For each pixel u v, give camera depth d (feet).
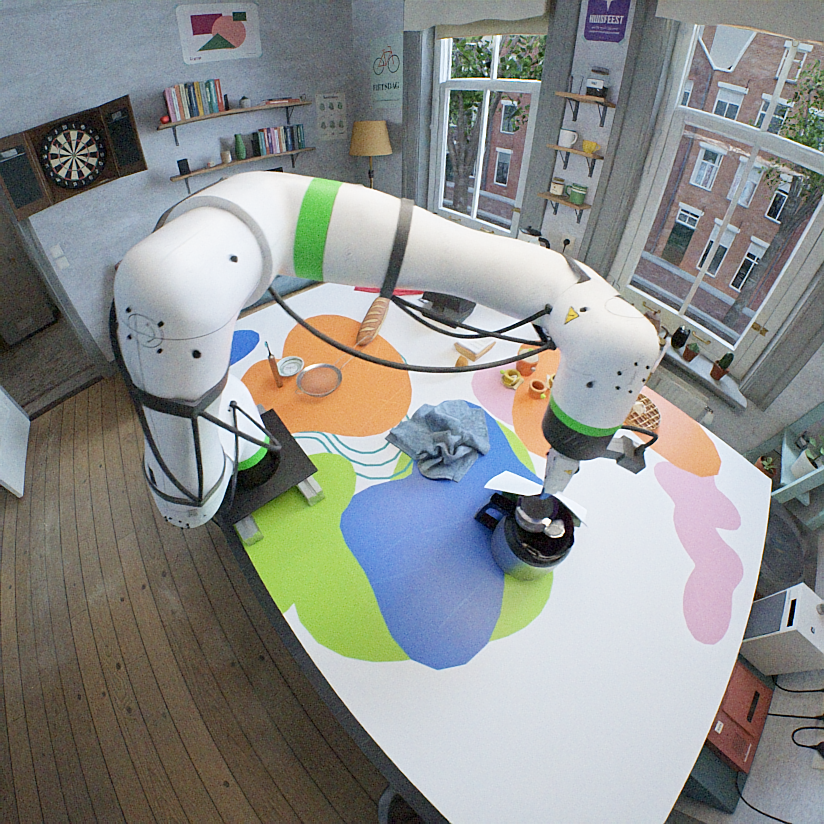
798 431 3.152
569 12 2.973
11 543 4.034
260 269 0.926
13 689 2.371
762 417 3.728
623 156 3.869
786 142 2.211
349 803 2.356
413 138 6.919
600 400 1.038
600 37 2.993
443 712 1.436
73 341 8.980
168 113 4.980
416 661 1.657
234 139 6.487
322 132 7.763
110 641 3.366
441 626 1.808
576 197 4.600
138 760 2.297
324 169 8.559
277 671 3.519
